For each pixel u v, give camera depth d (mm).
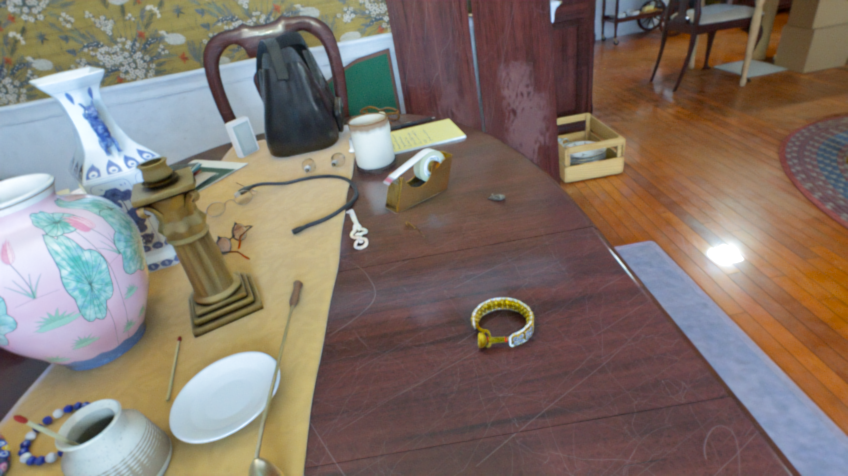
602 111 3213
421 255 664
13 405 538
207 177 1056
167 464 423
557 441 387
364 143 913
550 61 1805
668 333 467
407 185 776
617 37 5148
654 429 382
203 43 1809
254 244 774
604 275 560
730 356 1314
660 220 1963
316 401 468
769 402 1176
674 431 378
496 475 371
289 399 471
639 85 3567
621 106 3235
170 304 660
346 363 506
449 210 765
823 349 1292
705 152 2428
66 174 2049
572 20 2483
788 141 2366
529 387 439
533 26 1752
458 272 615
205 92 1908
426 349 504
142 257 569
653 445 371
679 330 473
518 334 479
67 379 557
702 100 3074
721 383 412
